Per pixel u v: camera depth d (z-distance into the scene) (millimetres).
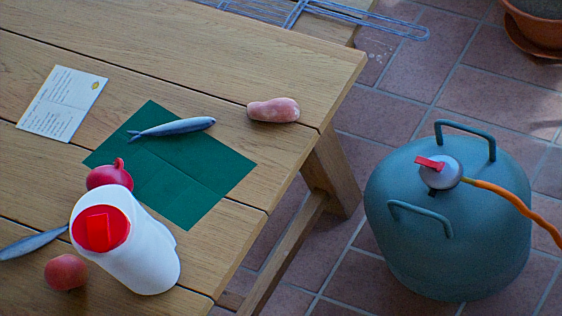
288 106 1900
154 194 1904
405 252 2130
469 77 2742
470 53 2771
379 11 2868
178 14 2062
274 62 1982
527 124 2661
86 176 1941
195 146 1932
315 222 2481
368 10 2356
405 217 2109
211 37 2027
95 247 1596
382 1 2880
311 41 1989
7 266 1888
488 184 2007
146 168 1929
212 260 1833
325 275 2576
